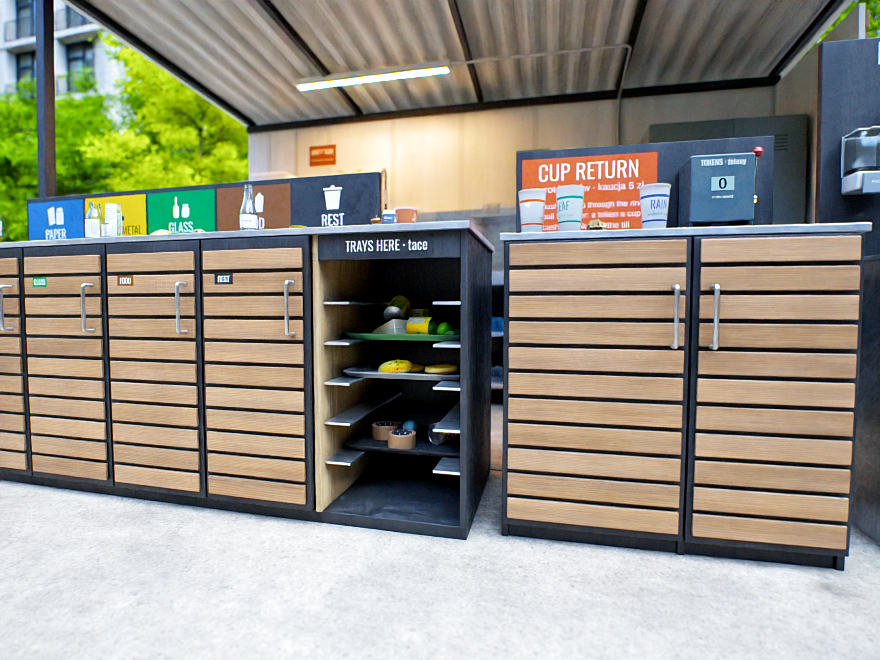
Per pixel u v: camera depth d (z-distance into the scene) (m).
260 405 1.471
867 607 1.047
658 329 1.245
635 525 1.282
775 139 2.815
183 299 1.520
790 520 1.202
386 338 1.568
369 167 3.976
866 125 1.518
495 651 0.930
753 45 3.019
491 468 1.992
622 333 1.267
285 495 1.465
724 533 1.230
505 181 3.717
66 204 2.350
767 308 1.182
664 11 2.728
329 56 3.270
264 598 1.098
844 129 1.534
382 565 1.244
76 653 0.908
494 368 3.239
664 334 1.242
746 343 1.197
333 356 1.551
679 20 2.767
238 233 1.475
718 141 1.656
